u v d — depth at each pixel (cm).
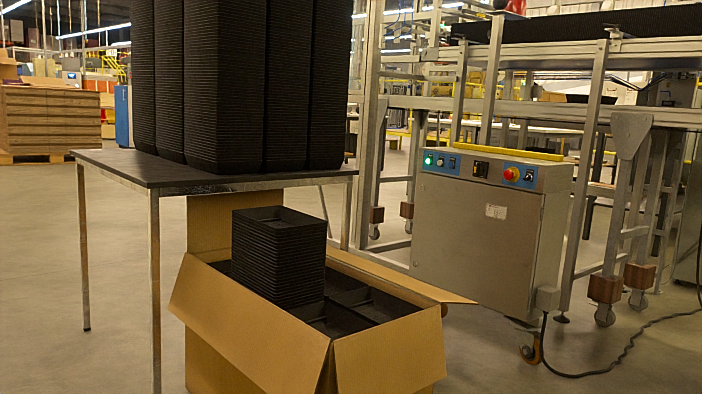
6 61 1058.5
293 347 118.0
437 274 222.7
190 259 160.4
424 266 227.9
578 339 230.2
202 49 154.6
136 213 408.3
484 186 201.1
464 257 211.1
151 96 187.7
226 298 141.7
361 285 155.4
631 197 292.6
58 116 617.9
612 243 238.6
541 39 272.4
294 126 170.9
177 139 173.8
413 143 385.9
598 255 371.5
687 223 309.2
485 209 201.6
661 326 250.7
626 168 231.3
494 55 246.7
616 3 1419.6
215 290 146.4
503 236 196.6
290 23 162.5
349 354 113.8
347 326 133.9
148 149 196.1
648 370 205.9
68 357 187.9
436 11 293.9
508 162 192.3
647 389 191.3
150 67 186.5
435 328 133.5
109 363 185.6
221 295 143.7
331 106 179.8
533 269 189.7
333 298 142.9
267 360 123.4
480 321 242.9
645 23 234.6
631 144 228.1
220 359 151.1
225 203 170.5
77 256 298.1
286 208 152.0
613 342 229.4
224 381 150.3
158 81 181.7
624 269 268.1
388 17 322.0
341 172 183.7
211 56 151.0
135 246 323.7
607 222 489.9
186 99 165.9
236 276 144.6
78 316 221.4
